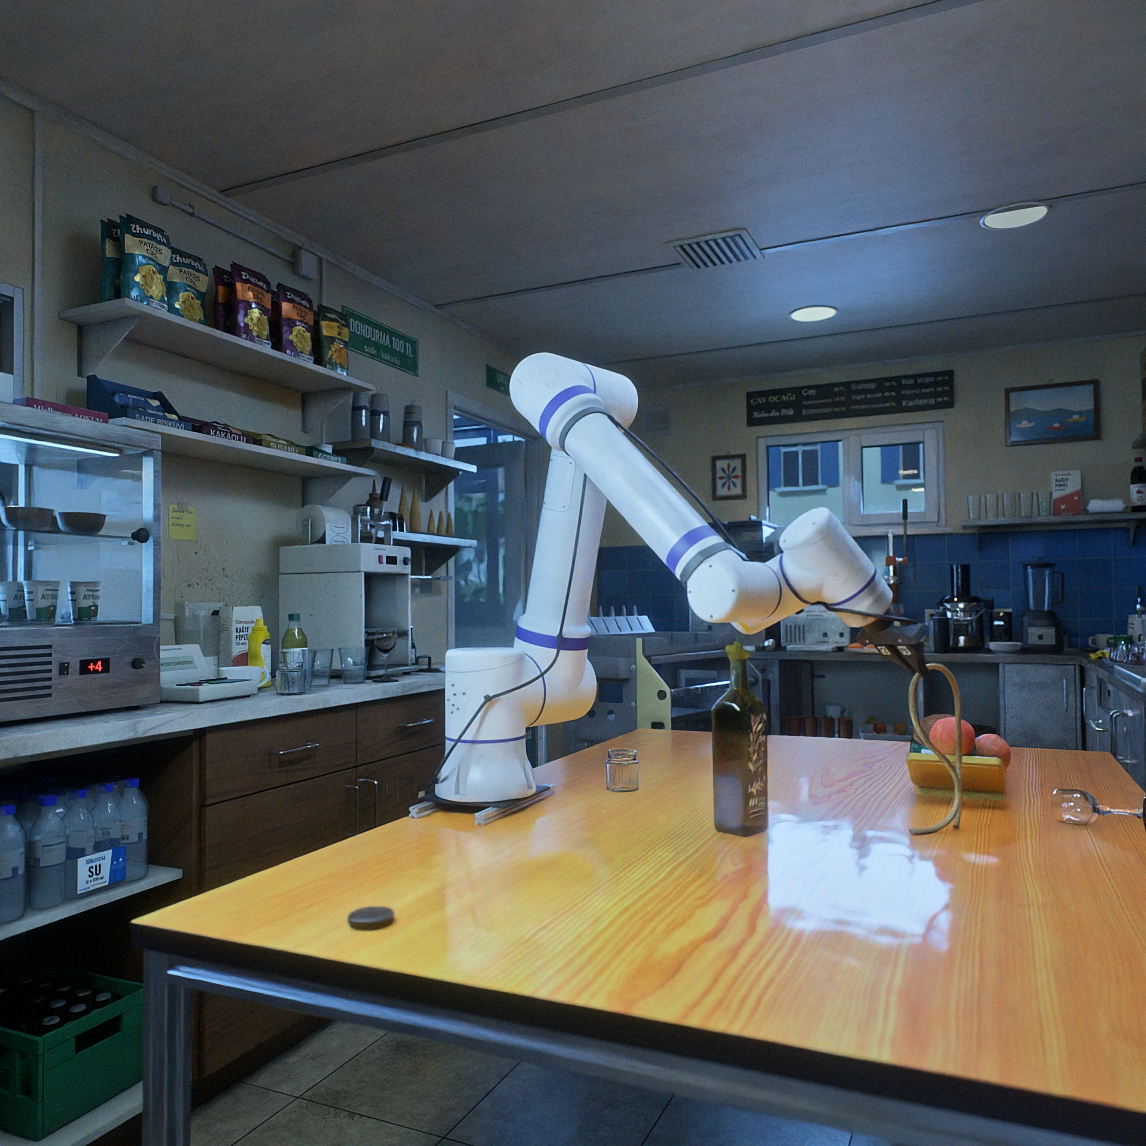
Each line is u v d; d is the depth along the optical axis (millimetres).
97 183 2467
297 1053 2317
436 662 3899
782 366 4988
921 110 2406
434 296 3808
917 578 4800
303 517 2937
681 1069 873
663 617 5392
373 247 3284
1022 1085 740
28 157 2290
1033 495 4588
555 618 1849
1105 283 3735
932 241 3280
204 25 2029
